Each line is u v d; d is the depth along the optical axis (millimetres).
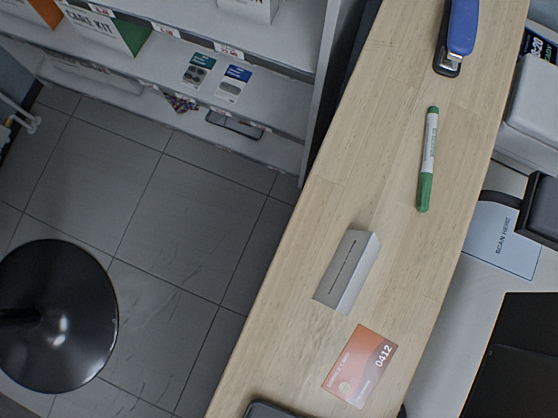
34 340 1472
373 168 509
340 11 573
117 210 1626
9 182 1648
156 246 1602
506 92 527
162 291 1574
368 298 483
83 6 829
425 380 642
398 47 537
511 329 494
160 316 1558
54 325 1476
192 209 1625
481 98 525
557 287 665
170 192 1637
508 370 426
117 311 1549
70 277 1546
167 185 1641
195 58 1168
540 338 425
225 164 1654
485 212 687
